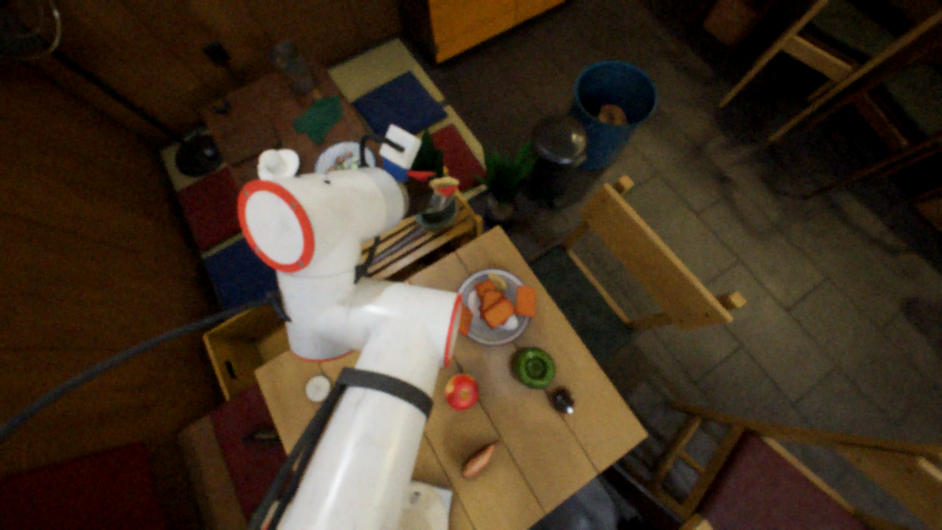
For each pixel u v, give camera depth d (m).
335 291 0.286
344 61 1.870
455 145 1.628
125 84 1.417
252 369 1.287
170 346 1.091
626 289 1.451
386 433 0.218
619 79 1.475
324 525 0.179
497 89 1.799
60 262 0.913
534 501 0.622
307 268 0.265
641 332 1.394
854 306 1.415
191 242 1.518
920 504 0.615
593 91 1.561
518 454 0.646
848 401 1.301
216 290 1.437
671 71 1.822
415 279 0.757
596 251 1.507
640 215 1.559
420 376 0.256
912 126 1.194
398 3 1.777
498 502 0.622
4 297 0.749
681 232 1.530
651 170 1.632
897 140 1.225
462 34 1.684
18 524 0.549
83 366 0.820
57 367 0.768
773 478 0.845
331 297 0.286
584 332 0.964
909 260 1.474
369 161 1.262
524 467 0.639
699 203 1.574
